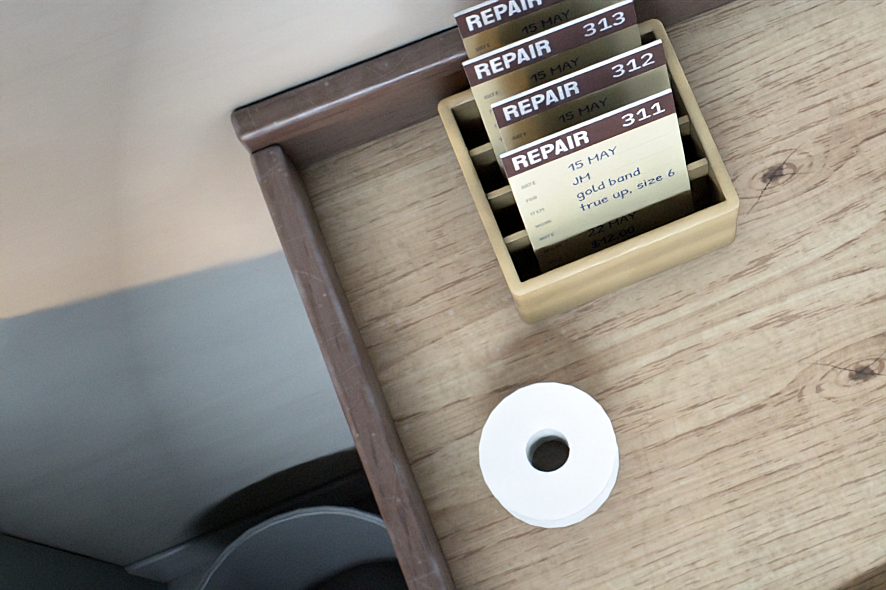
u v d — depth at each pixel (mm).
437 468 781
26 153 719
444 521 776
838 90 834
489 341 797
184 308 976
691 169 764
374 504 1683
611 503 780
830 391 797
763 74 835
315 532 1459
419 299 801
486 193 809
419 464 782
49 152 727
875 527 782
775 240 814
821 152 826
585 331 800
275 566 1493
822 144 827
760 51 838
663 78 734
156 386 1090
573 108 726
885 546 780
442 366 793
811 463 788
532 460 784
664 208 777
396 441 760
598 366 796
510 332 798
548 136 702
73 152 736
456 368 793
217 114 760
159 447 1226
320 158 810
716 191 777
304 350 1150
